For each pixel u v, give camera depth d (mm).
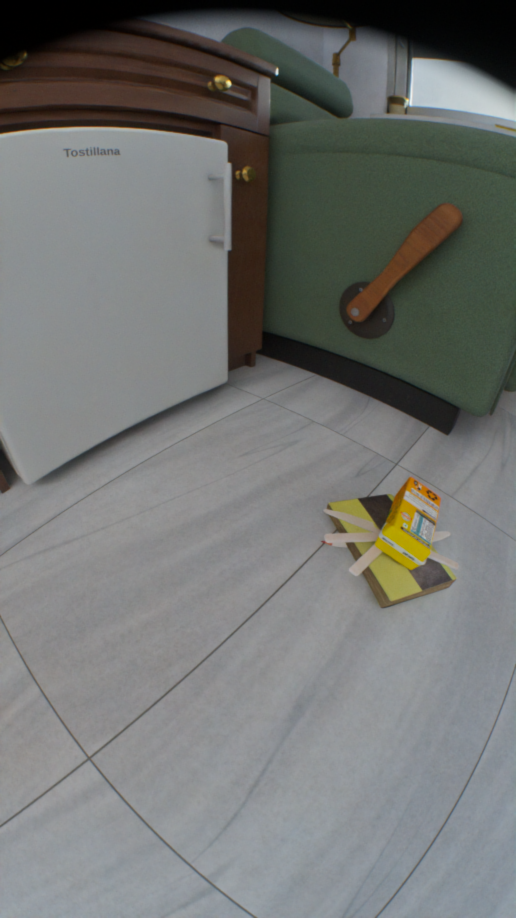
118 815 225
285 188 456
